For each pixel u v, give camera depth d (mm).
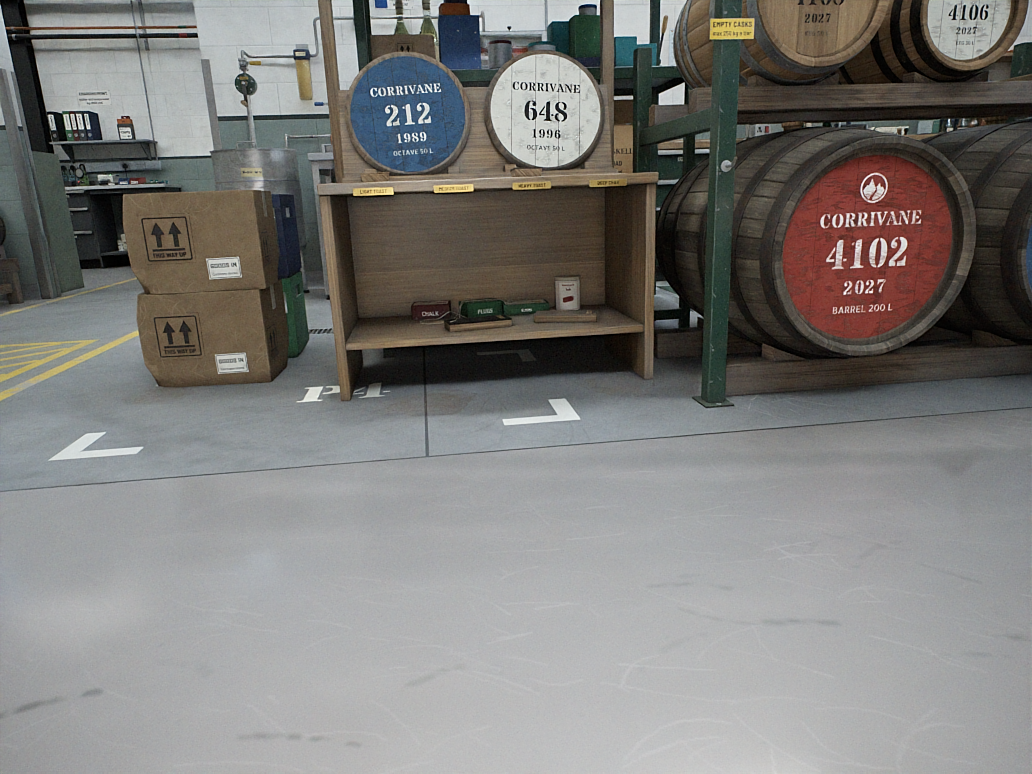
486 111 2237
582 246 2506
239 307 2243
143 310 2224
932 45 1821
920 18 1805
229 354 2279
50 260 4920
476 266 2474
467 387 2158
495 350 2669
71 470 1586
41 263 4819
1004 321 1953
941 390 1936
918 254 1783
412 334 2123
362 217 2381
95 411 2054
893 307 1812
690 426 1720
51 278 4918
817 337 1768
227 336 2265
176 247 2179
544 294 2532
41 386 2381
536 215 2456
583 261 2520
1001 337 2035
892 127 4981
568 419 1810
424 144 2212
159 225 2155
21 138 4666
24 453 1713
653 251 2066
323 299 4310
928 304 1824
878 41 1941
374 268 2430
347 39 4535
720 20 1632
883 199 1733
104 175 7437
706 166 2168
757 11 1703
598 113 2275
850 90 1870
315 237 4824
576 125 2268
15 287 4655
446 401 2016
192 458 1633
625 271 2283
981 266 1893
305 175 4713
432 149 2216
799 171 1689
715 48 1679
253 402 2084
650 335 2132
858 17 1759
